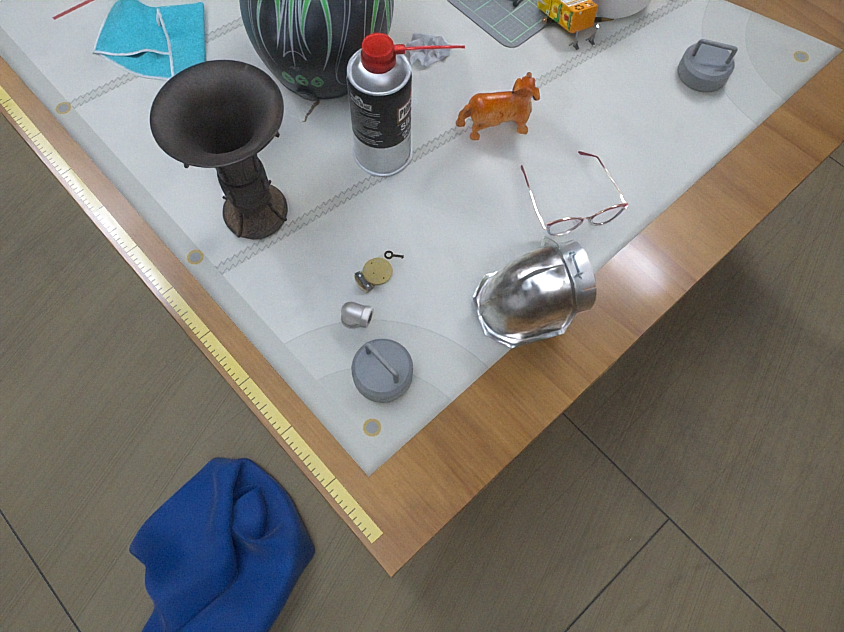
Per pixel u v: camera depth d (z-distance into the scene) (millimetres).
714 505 1700
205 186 1110
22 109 1168
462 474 934
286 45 1024
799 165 1134
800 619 1601
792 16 1262
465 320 1022
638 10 1230
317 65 1050
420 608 1604
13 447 1745
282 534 1564
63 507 1688
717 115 1172
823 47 1233
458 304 1032
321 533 1668
